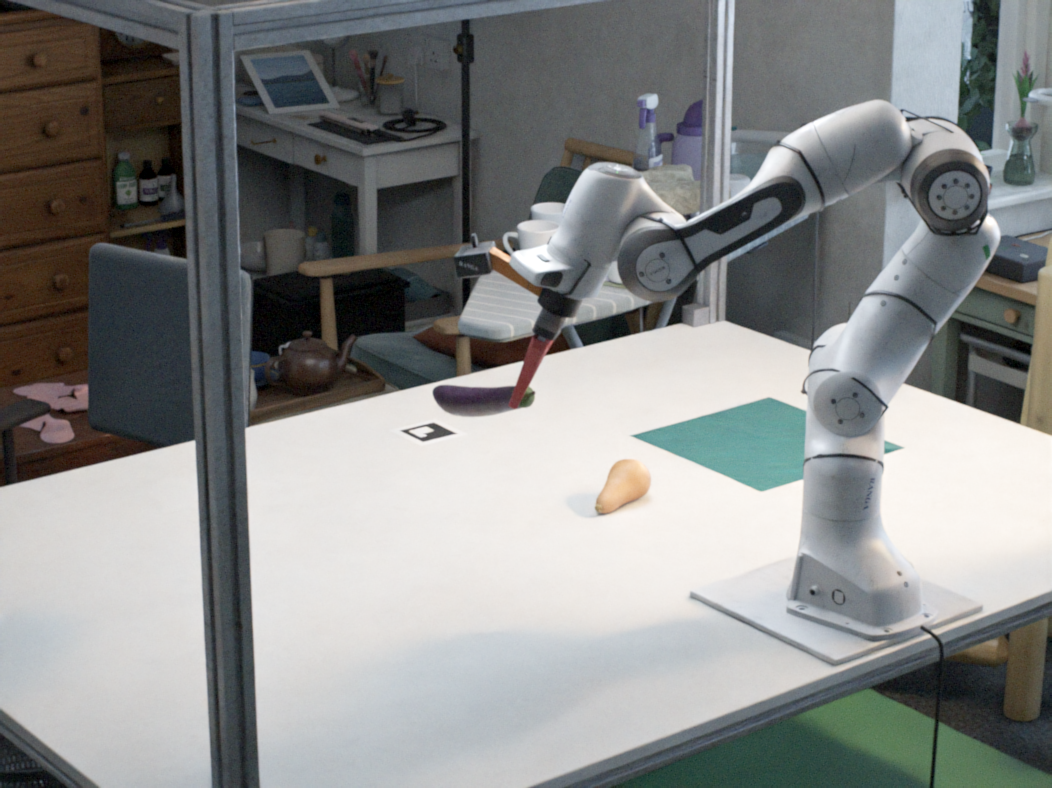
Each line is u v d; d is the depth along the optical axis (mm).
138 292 4785
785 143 3153
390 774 2940
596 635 3326
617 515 3746
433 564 3560
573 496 3821
